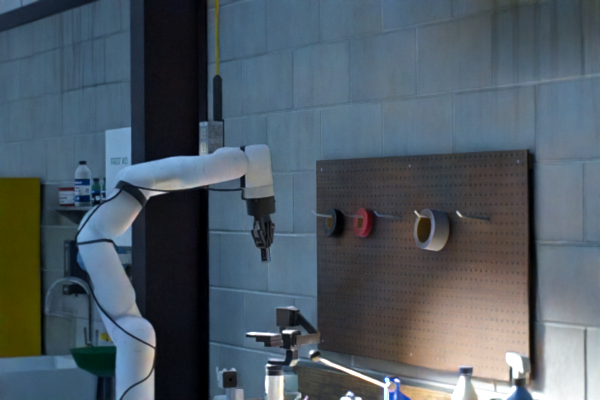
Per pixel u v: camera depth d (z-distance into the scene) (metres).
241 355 6.021
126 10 7.043
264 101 5.842
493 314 4.505
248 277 5.966
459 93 4.707
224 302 6.155
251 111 5.939
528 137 4.400
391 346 5.000
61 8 7.783
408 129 4.955
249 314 5.959
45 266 8.028
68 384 6.948
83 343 7.543
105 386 6.628
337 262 5.305
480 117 4.607
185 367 6.307
